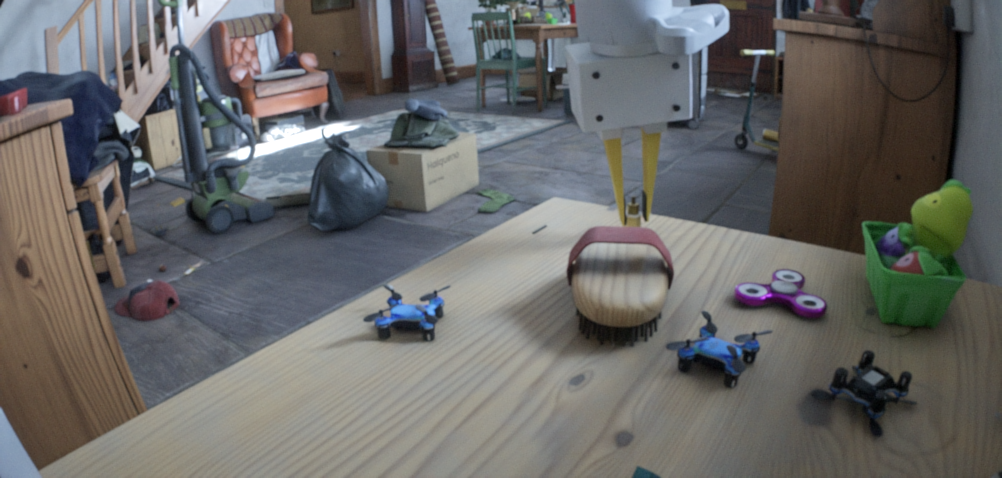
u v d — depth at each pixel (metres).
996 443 0.236
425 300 0.412
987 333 0.347
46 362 0.622
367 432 0.309
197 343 1.532
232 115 2.299
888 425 0.279
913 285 0.353
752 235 0.556
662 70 0.440
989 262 0.667
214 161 2.277
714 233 0.564
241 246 2.224
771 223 1.462
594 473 0.275
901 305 0.368
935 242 0.368
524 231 0.586
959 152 1.062
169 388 1.322
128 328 1.602
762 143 3.261
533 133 3.929
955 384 0.299
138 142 3.672
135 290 1.669
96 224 2.164
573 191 2.722
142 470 0.264
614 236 0.404
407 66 6.192
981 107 0.815
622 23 0.404
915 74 1.099
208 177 2.274
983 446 0.238
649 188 0.529
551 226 0.596
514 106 4.653
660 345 0.383
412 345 0.394
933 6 1.005
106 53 3.680
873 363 0.338
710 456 0.279
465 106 5.200
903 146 1.182
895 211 1.248
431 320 0.384
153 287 1.695
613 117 0.462
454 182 2.668
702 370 0.352
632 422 0.311
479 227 2.329
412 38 6.211
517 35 4.621
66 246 0.637
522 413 0.323
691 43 0.375
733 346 0.339
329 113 4.924
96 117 1.699
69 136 1.584
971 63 0.904
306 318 1.672
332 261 2.061
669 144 3.596
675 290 0.456
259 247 2.209
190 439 0.295
